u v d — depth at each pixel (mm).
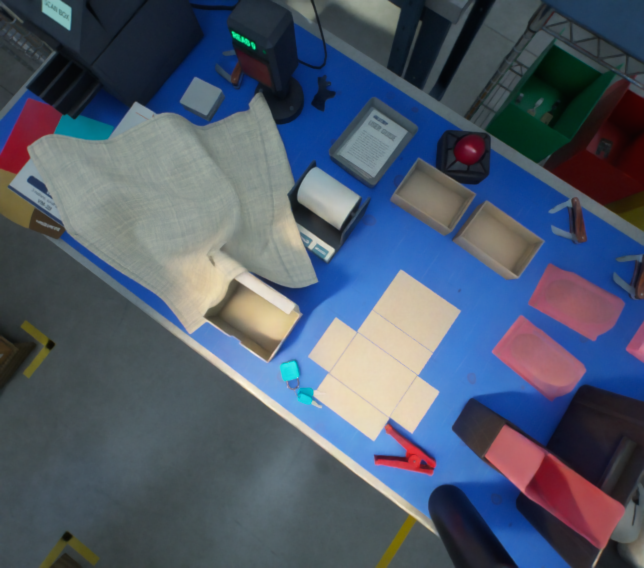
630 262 470
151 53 460
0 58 1523
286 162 482
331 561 1250
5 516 1284
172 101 509
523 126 711
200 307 466
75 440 1315
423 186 483
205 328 466
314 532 1263
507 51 1496
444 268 472
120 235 414
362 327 462
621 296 464
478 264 472
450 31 1512
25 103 511
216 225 426
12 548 1269
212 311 437
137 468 1299
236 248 382
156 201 412
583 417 413
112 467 1301
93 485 1293
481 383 452
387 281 471
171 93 510
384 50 1504
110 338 1362
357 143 486
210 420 1318
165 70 496
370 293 469
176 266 384
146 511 1279
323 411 450
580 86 822
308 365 458
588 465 371
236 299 469
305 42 518
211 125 502
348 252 477
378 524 1264
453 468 440
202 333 465
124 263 428
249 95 508
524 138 736
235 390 1330
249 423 1314
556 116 857
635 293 454
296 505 1275
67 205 374
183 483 1290
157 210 423
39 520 1280
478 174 459
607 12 275
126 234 422
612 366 453
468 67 1489
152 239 419
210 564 1254
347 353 457
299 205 478
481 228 474
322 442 447
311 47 517
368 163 482
